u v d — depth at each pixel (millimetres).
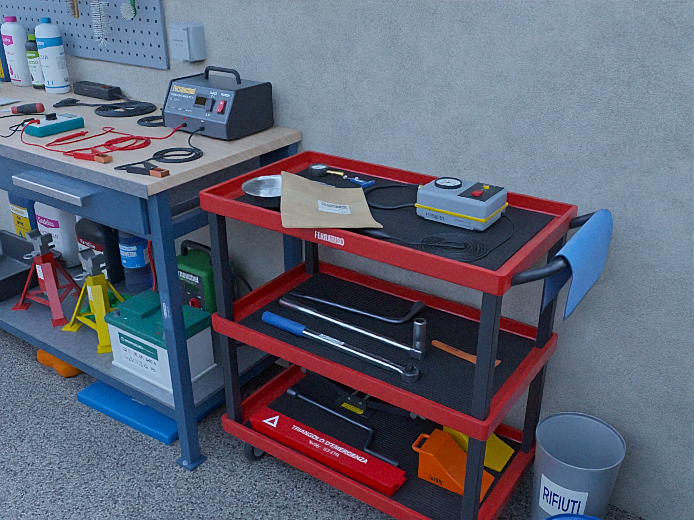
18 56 2510
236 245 2356
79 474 1962
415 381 1568
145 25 2197
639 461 1761
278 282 1972
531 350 1689
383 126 1838
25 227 2793
